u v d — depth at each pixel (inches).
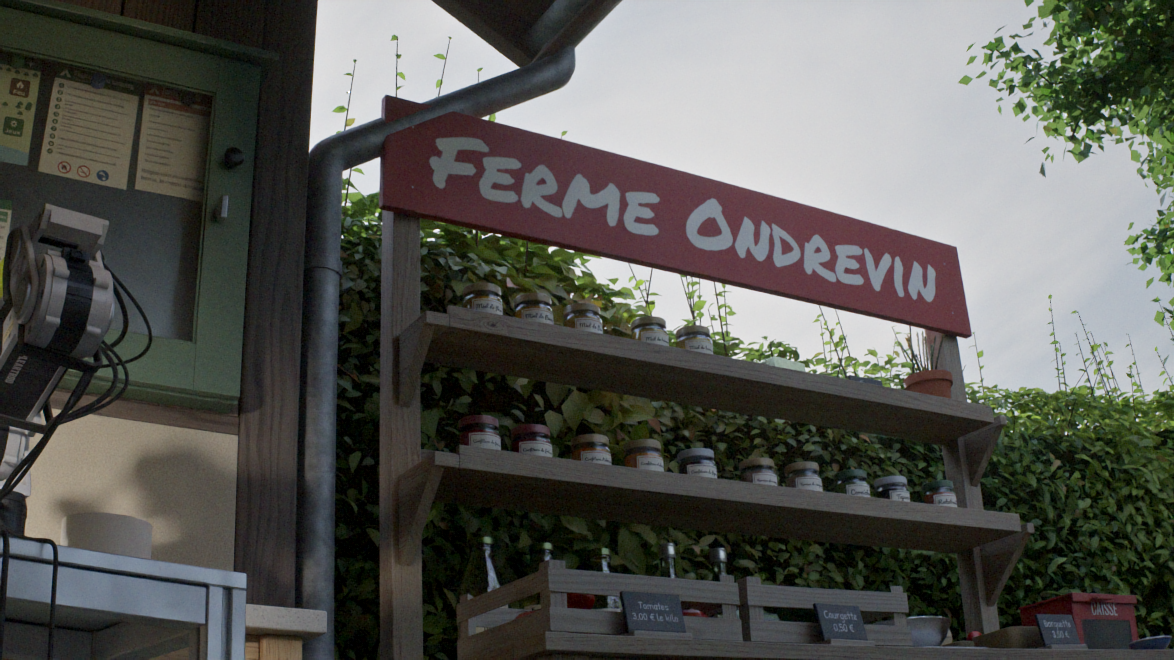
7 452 49.44
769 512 98.30
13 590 42.24
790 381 103.50
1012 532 109.56
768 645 72.59
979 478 116.80
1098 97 232.32
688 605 79.32
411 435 90.28
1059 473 136.40
